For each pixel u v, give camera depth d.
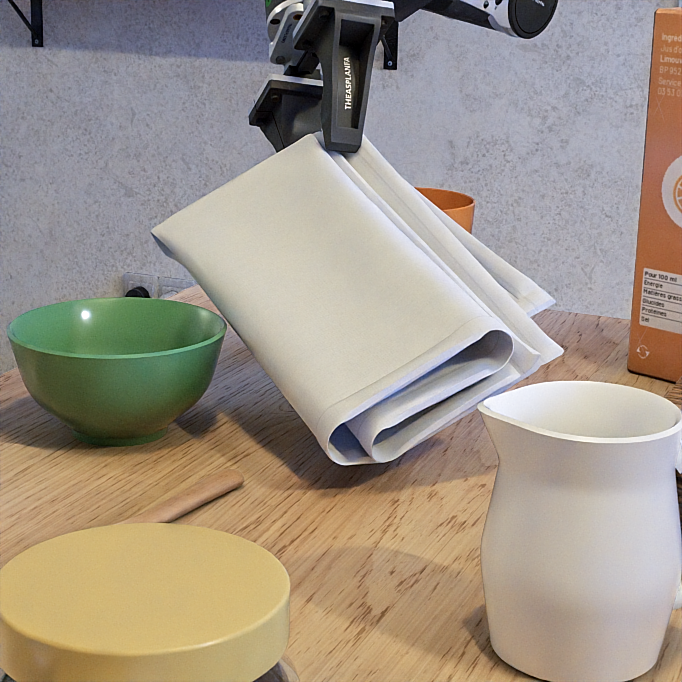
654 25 0.820
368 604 0.576
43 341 0.770
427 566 0.611
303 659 0.533
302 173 0.814
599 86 2.363
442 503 0.676
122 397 0.705
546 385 0.547
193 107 2.654
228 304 0.754
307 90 0.886
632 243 2.407
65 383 0.704
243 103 2.614
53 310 0.778
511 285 0.739
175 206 2.719
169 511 0.645
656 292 0.851
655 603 0.510
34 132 2.798
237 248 0.785
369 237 0.746
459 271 0.743
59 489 0.682
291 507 0.668
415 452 0.739
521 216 2.468
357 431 0.677
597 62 2.355
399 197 0.790
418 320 0.693
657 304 0.852
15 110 2.802
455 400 0.686
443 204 0.890
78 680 0.322
